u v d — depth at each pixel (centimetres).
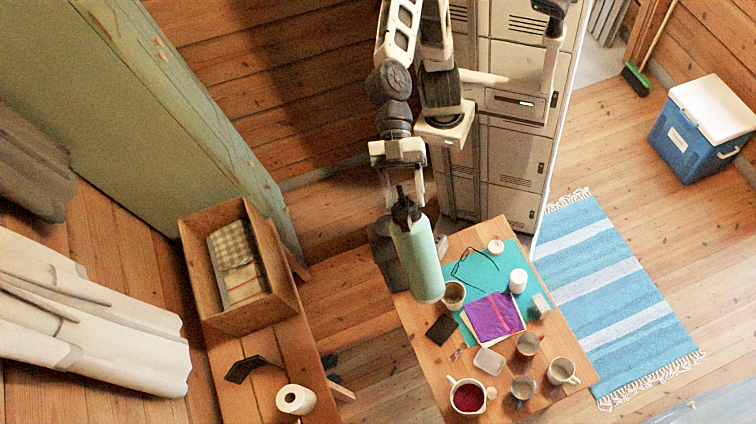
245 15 147.4
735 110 203.1
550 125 131.0
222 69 159.4
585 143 240.0
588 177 230.6
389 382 186.1
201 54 152.0
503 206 178.5
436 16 88.1
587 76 260.3
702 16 214.8
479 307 126.4
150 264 137.6
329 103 191.5
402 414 180.7
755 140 216.2
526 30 104.9
